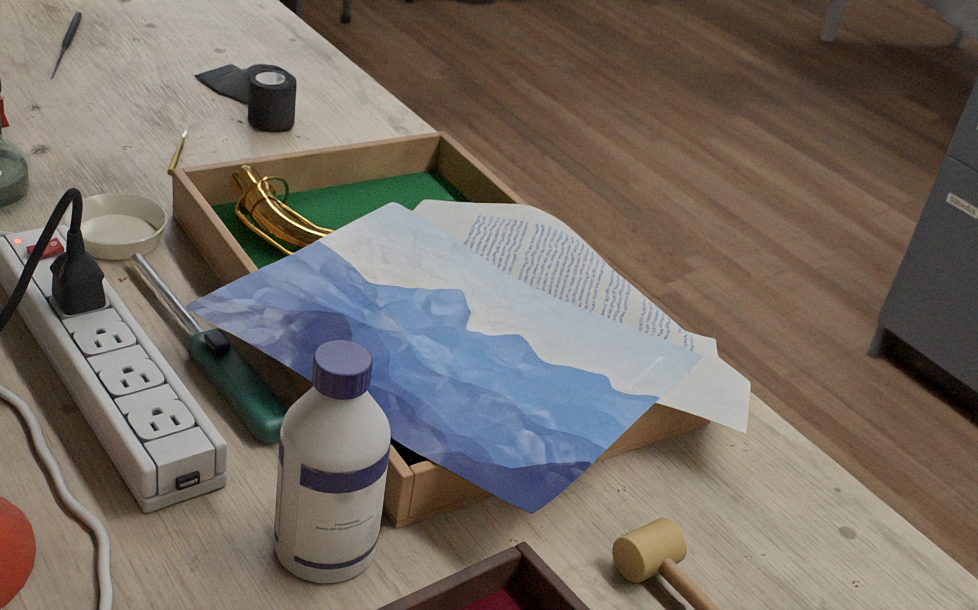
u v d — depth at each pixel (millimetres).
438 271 853
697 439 787
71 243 727
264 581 633
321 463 585
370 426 593
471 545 676
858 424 2273
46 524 644
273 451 718
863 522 742
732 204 2973
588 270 866
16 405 713
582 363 778
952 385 2380
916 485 2144
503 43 3665
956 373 2284
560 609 619
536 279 863
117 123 1042
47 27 1191
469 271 861
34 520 645
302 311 774
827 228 2938
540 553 679
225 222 916
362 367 576
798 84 3735
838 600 682
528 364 770
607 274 865
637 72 3626
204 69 1161
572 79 3504
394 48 3506
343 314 788
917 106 3723
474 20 3798
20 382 738
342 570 632
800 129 3436
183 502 672
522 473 670
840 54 4027
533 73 3502
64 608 599
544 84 3442
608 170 3033
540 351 786
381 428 601
